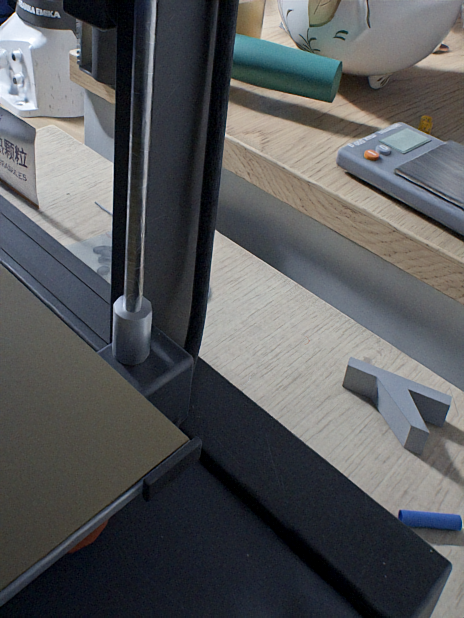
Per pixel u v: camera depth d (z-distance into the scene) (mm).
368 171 469
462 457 379
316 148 519
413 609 254
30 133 521
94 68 581
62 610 253
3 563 210
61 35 919
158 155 278
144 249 271
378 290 479
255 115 559
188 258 323
